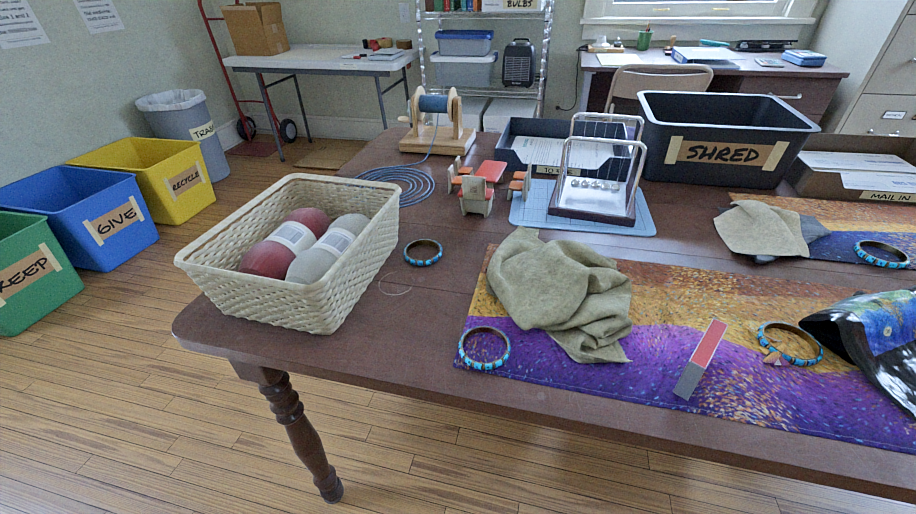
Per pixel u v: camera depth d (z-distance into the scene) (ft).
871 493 1.385
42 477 3.816
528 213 2.800
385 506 3.531
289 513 3.507
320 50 8.705
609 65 6.586
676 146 2.930
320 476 3.208
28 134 6.590
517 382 1.701
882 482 1.346
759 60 6.419
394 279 2.275
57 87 6.892
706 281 2.177
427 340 1.903
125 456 3.959
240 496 3.631
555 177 3.265
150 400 4.466
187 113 7.966
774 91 6.244
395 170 3.433
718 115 3.463
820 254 2.337
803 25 7.216
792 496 3.507
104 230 6.169
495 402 1.628
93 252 6.087
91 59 7.334
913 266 2.228
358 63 7.525
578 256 2.255
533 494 3.577
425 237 2.611
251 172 9.327
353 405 4.346
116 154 7.745
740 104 3.379
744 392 1.630
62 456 3.976
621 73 6.462
